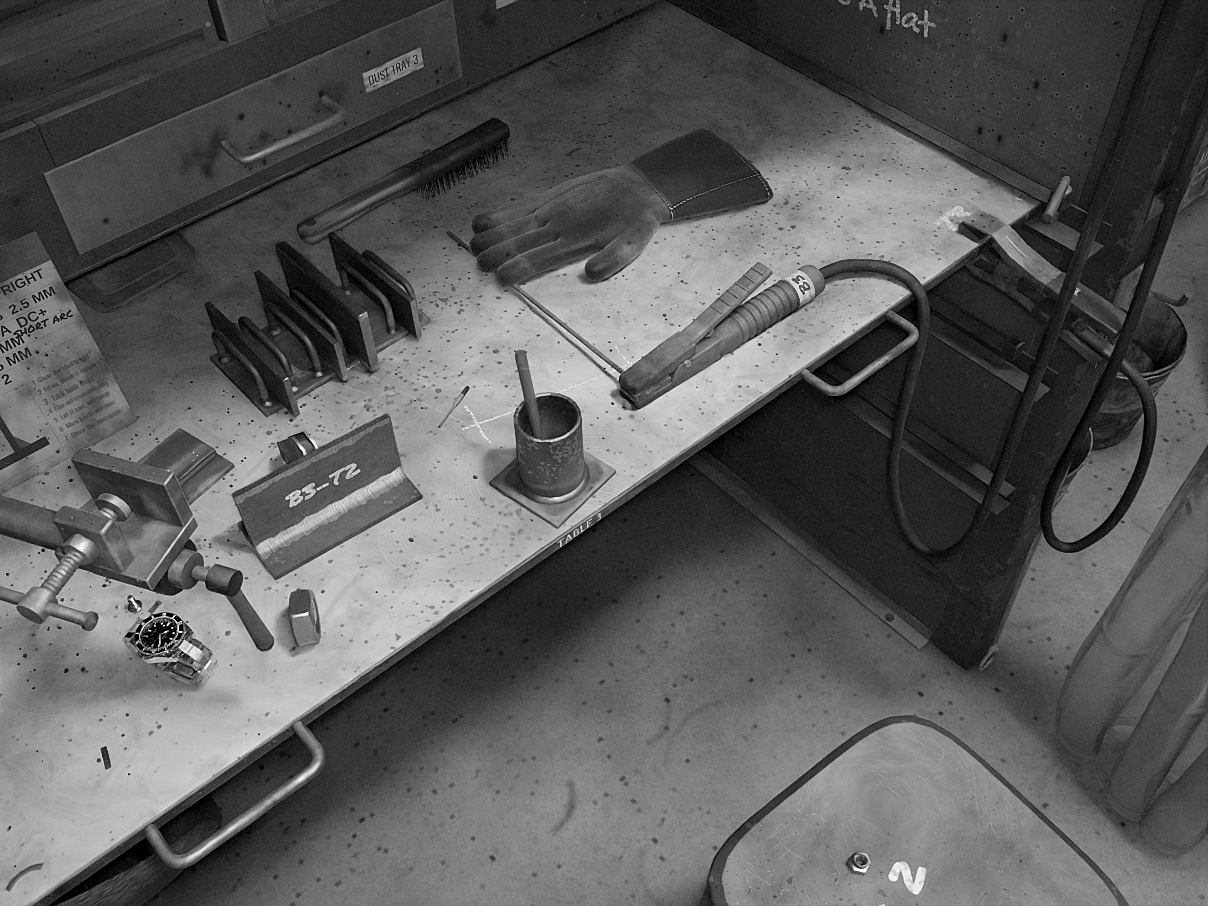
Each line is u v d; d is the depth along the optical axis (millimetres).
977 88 1369
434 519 1082
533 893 1769
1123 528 2182
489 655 2040
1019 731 1921
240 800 1878
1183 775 1864
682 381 1180
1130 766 1876
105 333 1257
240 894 1780
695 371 1185
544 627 2075
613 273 1286
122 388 1203
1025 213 1351
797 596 2103
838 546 2104
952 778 1225
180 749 937
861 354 1780
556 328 1244
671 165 1374
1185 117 1200
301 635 970
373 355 1188
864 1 1430
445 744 1933
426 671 2023
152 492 792
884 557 2011
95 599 1034
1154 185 1256
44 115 1006
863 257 1306
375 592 1031
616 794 1868
